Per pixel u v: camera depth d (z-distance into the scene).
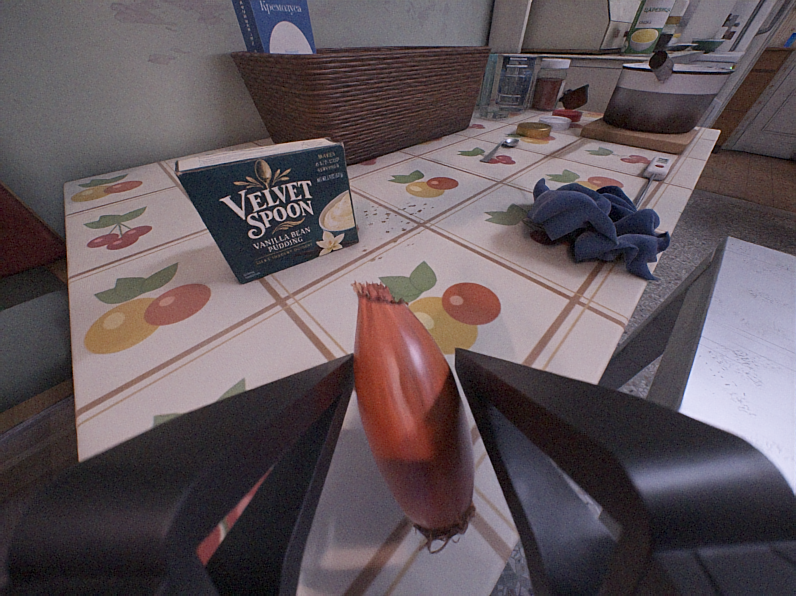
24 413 0.431
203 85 0.442
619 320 0.184
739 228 1.669
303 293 0.206
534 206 0.236
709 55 1.039
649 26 0.639
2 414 0.430
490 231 0.270
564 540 0.054
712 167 2.455
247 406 0.054
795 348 0.181
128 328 0.183
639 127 0.478
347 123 0.364
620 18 0.699
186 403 0.144
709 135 0.529
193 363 0.162
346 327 0.182
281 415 0.053
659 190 0.339
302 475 0.067
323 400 0.073
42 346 0.458
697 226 1.689
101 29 0.347
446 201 0.320
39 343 0.454
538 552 0.054
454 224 0.280
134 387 0.151
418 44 0.682
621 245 0.201
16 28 0.305
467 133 0.545
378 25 0.591
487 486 0.117
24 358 0.449
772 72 2.249
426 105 0.445
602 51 0.724
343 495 0.115
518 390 0.057
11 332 0.423
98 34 0.347
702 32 1.199
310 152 0.187
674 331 0.247
